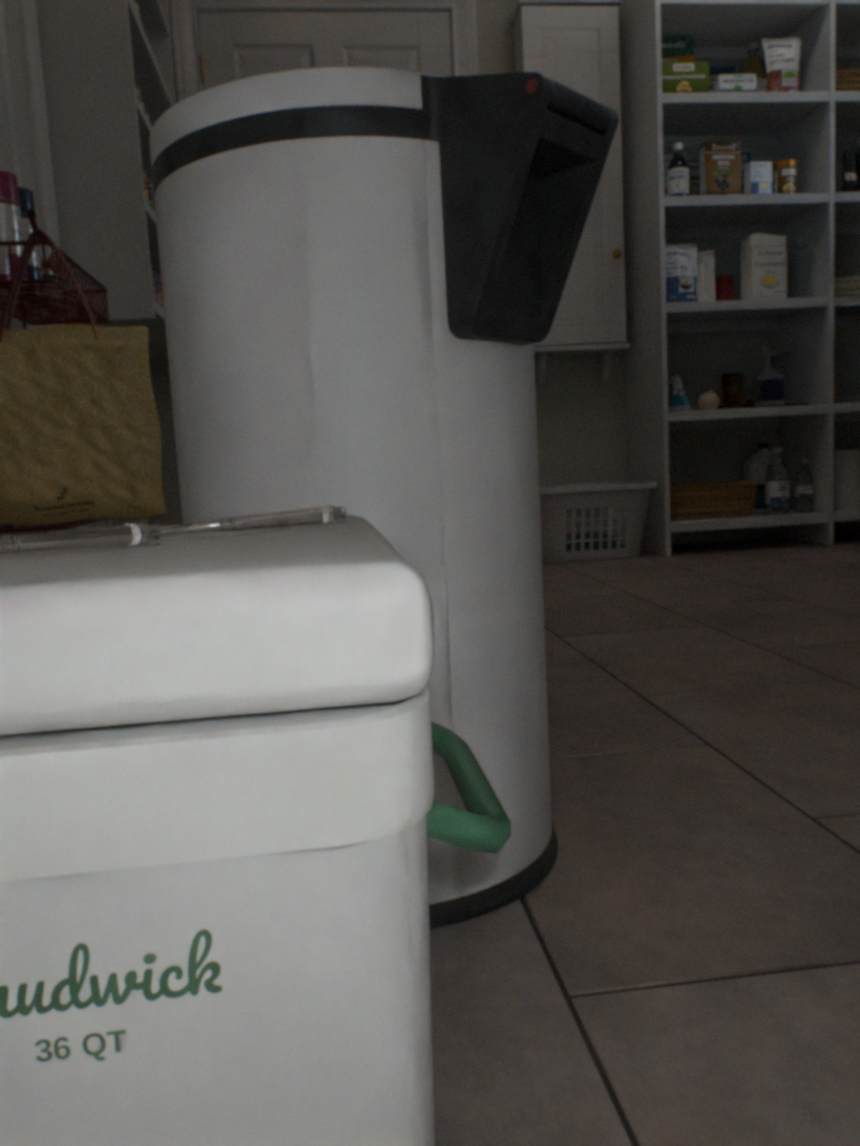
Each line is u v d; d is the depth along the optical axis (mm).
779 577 2608
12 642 266
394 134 681
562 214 737
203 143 703
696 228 3492
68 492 1658
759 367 3609
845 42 3439
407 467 711
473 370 731
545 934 736
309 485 708
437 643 735
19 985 281
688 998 640
